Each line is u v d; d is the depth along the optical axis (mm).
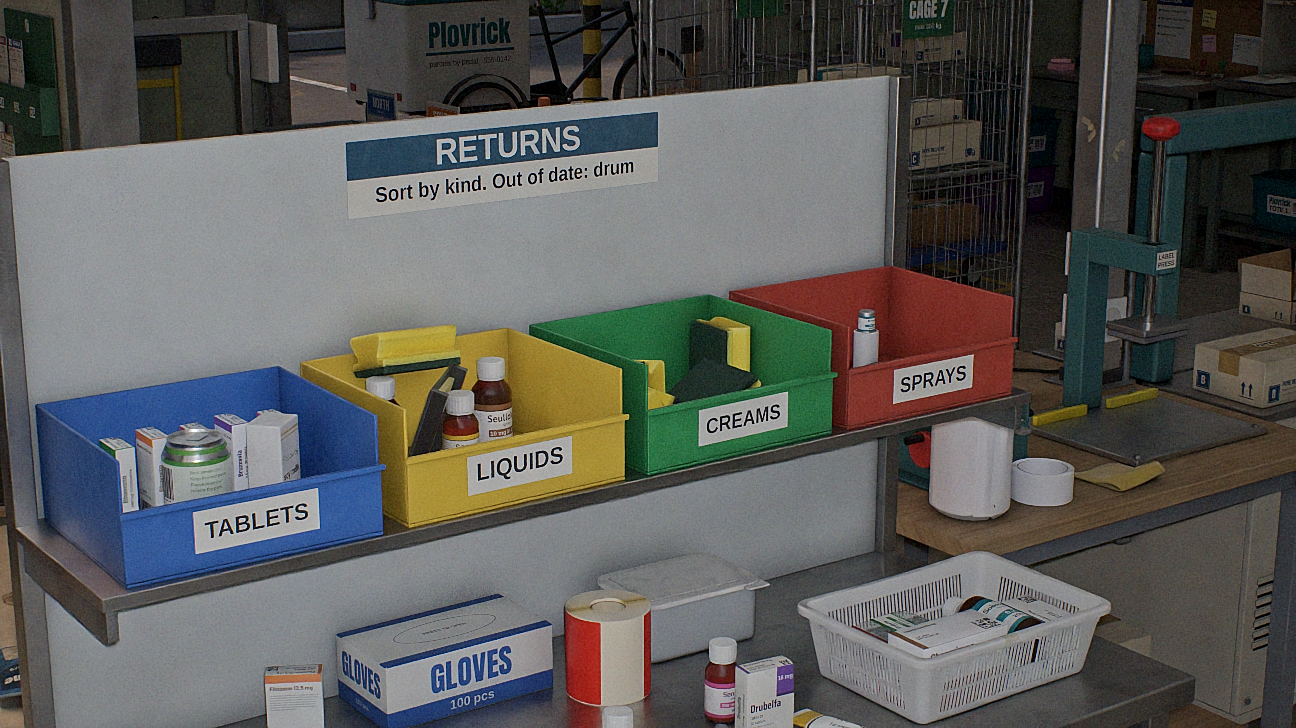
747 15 5807
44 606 2092
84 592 1905
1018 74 9275
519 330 2386
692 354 2493
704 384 2373
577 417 2261
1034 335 7526
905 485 3283
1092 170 3749
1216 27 9069
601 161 2402
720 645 2256
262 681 2282
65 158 2020
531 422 2343
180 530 1908
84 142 4168
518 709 2309
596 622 2292
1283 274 4403
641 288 2478
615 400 2194
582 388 2244
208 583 1928
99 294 2071
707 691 2270
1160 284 3900
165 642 2200
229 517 1935
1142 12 9400
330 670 2332
